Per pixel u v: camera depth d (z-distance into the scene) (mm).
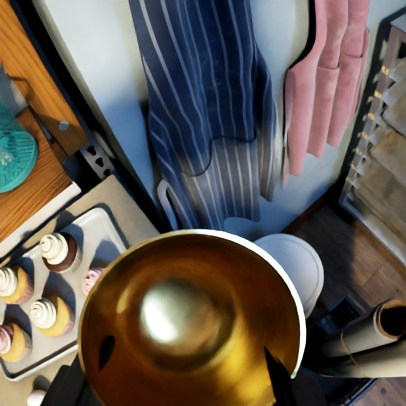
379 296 1281
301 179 1120
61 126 469
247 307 104
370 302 1276
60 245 493
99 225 567
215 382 96
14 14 308
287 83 641
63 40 336
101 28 352
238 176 736
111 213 580
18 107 414
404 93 834
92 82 397
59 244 491
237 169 711
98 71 392
